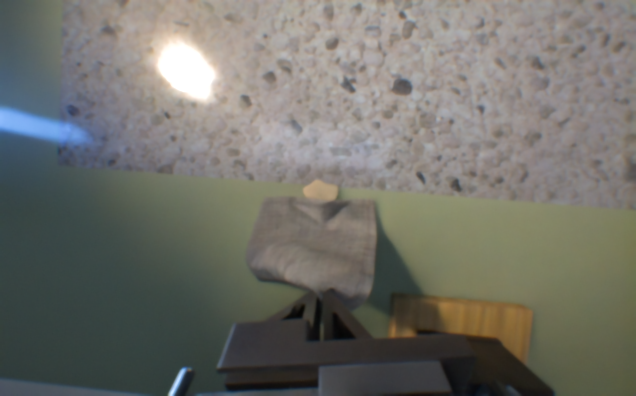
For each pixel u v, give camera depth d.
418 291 0.275
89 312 0.292
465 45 0.260
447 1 0.259
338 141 0.270
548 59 0.258
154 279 0.287
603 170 0.260
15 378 0.300
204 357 0.289
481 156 0.265
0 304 0.297
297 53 0.268
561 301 0.269
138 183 0.283
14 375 0.300
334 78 0.267
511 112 0.261
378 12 0.263
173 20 0.272
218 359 0.288
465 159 0.265
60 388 0.301
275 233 0.274
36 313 0.295
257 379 0.079
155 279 0.287
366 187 0.271
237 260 0.282
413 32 0.262
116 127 0.280
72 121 0.281
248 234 0.280
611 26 0.254
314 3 0.265
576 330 0.270
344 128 0.269
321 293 0.127
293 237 0.264
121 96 0.278
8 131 0.287
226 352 0.078
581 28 0.255
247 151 0.275
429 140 0.266
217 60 0.272
